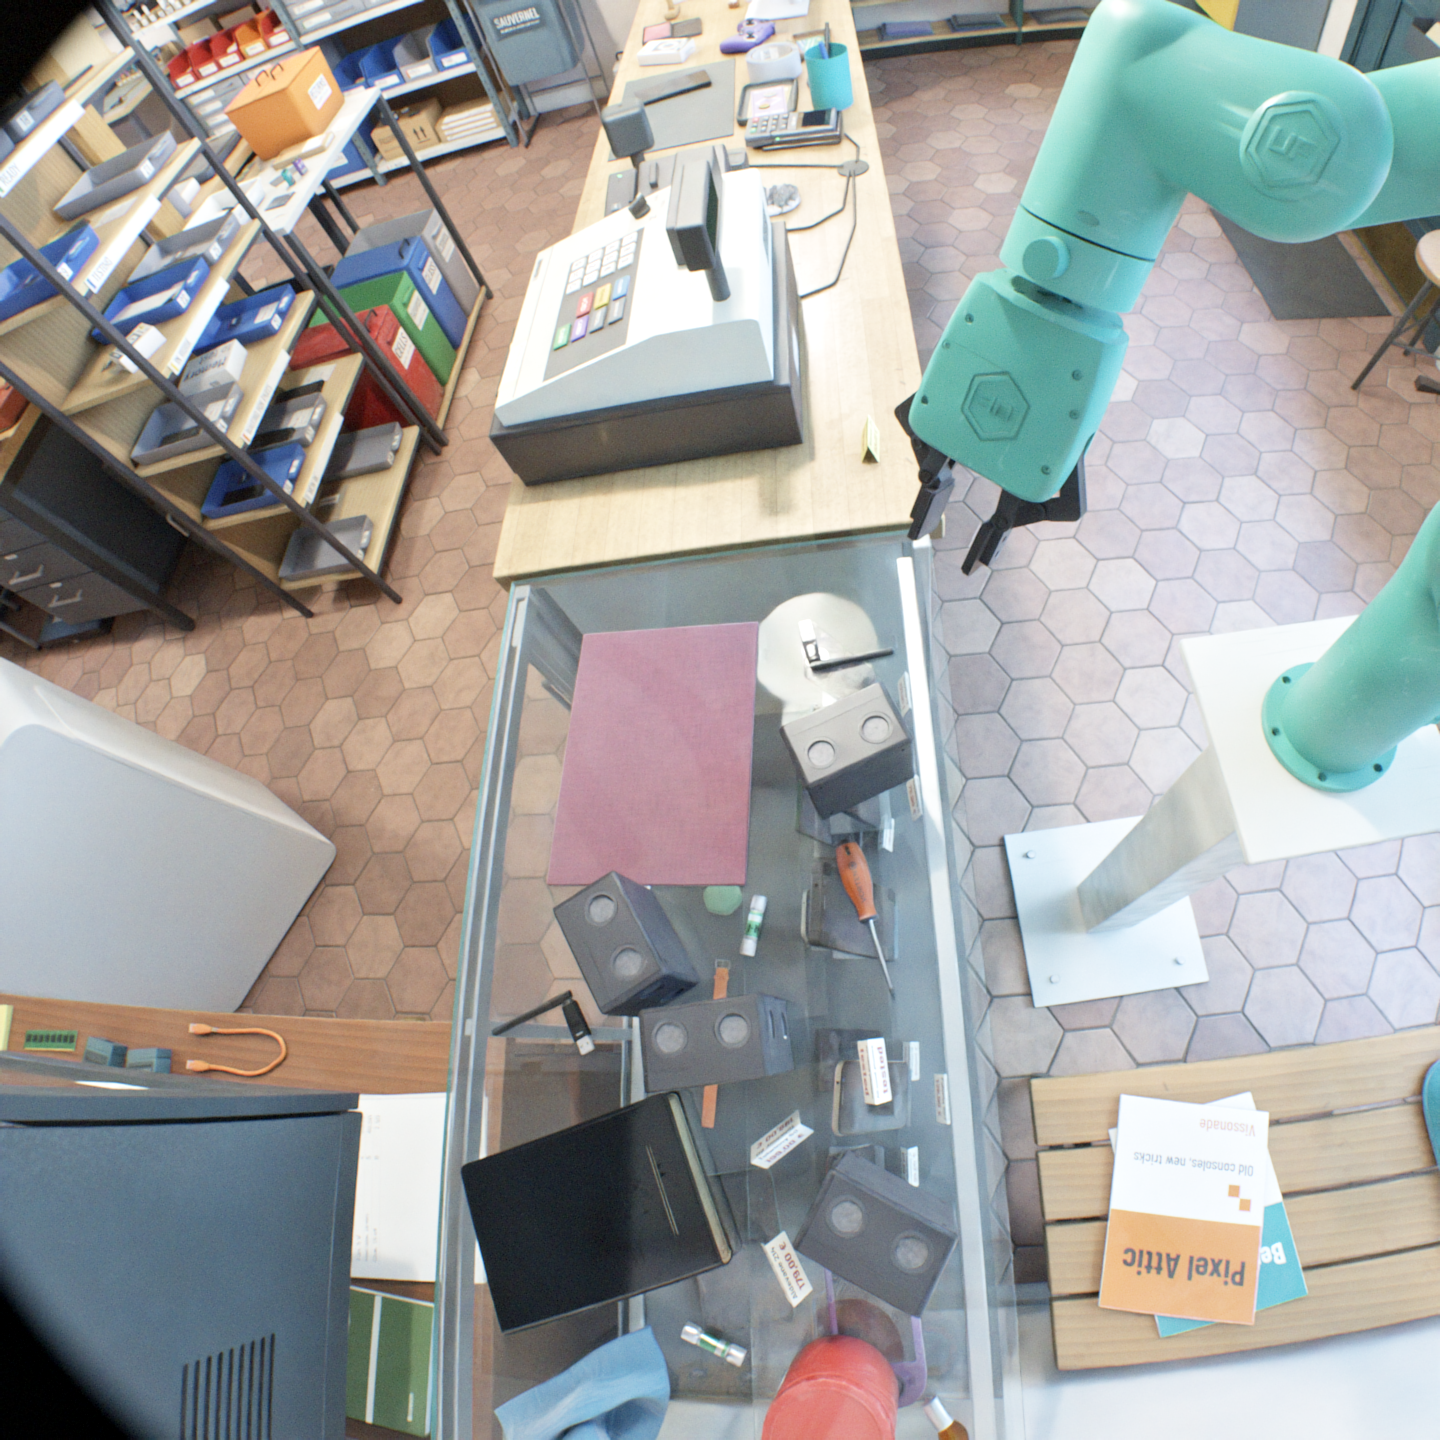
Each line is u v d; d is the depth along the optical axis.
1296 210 0.257
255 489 1.782
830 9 1.502
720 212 0.830
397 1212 0.777
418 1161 0.800
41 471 1.725
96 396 1.351
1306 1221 0.863
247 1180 0.494
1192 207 2.439
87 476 1.873
